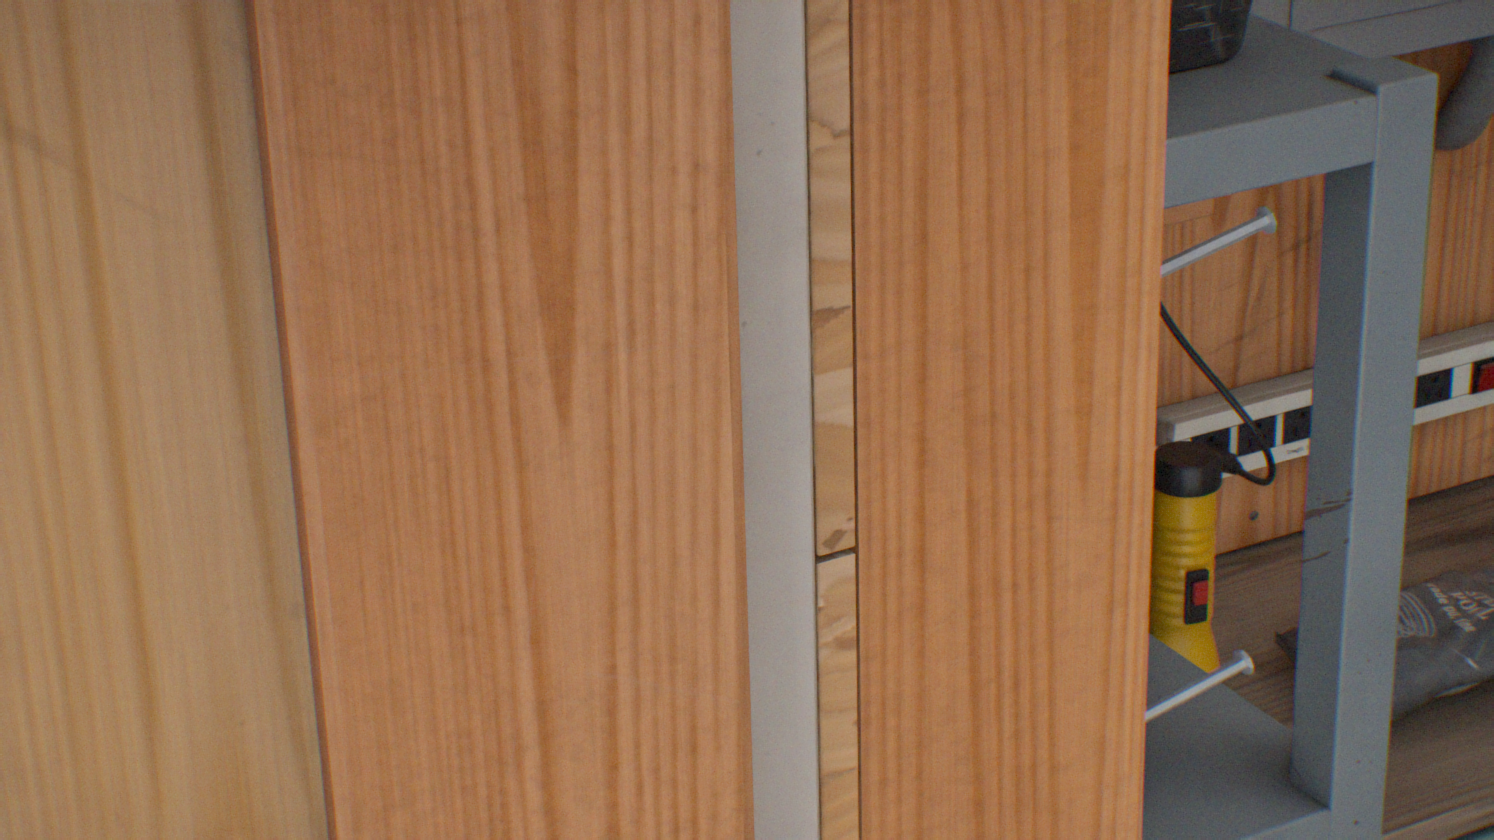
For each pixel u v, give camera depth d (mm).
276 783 648
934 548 728
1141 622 771
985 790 765
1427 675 1967
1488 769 1928
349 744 605
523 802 620
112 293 594
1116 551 757
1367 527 1202
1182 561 1930
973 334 709
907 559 725
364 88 550
